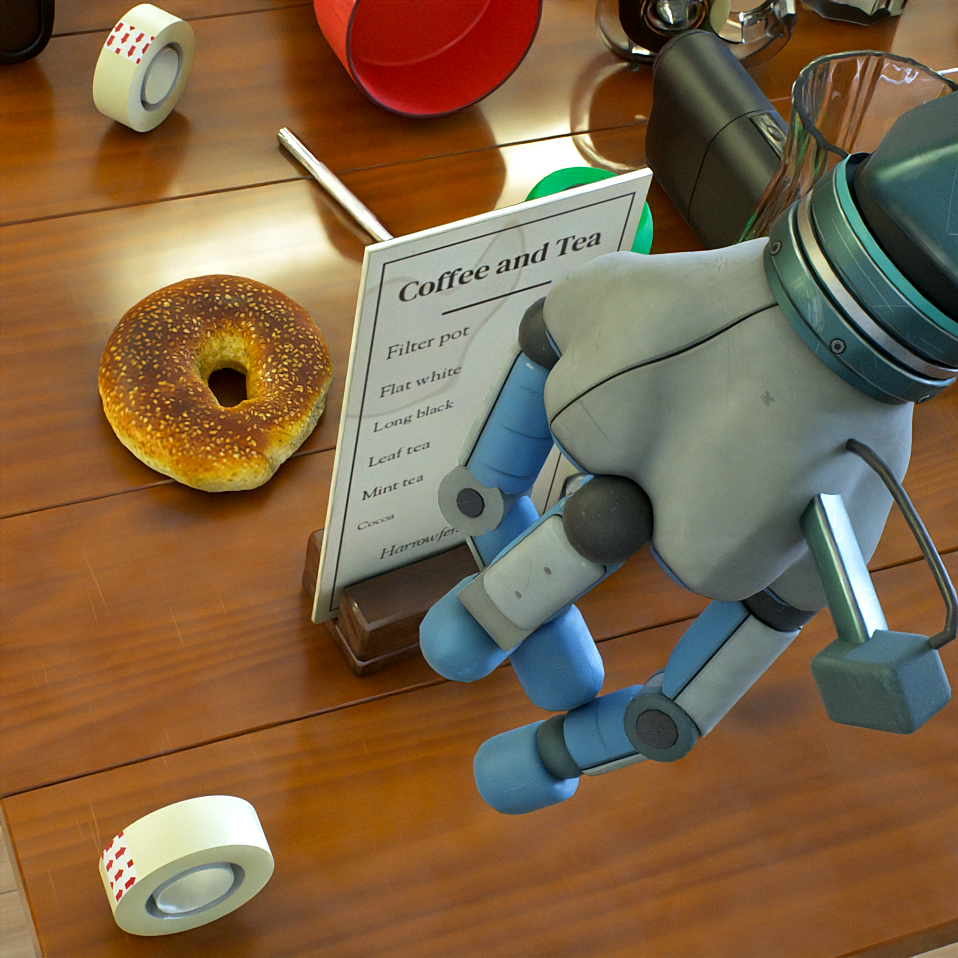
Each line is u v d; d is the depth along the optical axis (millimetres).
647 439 481
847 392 477
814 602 511
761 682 776
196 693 736
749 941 704
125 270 870
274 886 691
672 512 481
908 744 768
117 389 797
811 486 476
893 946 717
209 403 798
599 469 486
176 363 804
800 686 778
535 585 508
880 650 444
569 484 785
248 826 652
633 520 483
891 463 507
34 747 712
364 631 728
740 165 871
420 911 693
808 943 707
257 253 888
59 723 720
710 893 714
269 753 724
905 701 437
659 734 548
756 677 537
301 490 805
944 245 448
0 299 848
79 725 721
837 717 455
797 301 471
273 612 764
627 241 662
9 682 728
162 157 919
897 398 484
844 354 469
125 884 638
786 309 476
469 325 653
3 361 826
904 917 719
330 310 872
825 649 455
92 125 926
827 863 729
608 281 500
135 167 912
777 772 751
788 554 485
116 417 795
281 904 687
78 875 683
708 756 751
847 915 716
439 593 739
